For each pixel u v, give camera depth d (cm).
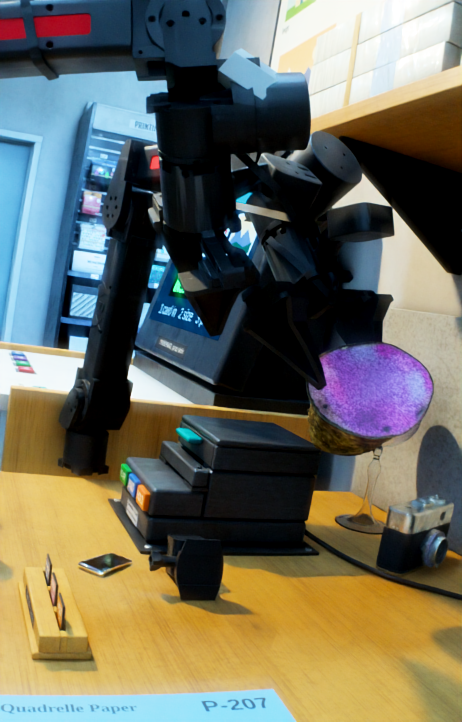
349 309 66.4
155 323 150.7
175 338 134.6
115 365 91.4
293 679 48.4
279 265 62.7
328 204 61.8
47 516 74.9
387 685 49.0
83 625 47.8
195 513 72.7
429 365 94.7
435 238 90.1
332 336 123.9
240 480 74.1
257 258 112.7
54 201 458.2
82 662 46.1
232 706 43.1
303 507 77.5
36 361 139.6
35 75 51.8
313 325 119.3
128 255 87.6
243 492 74.4
